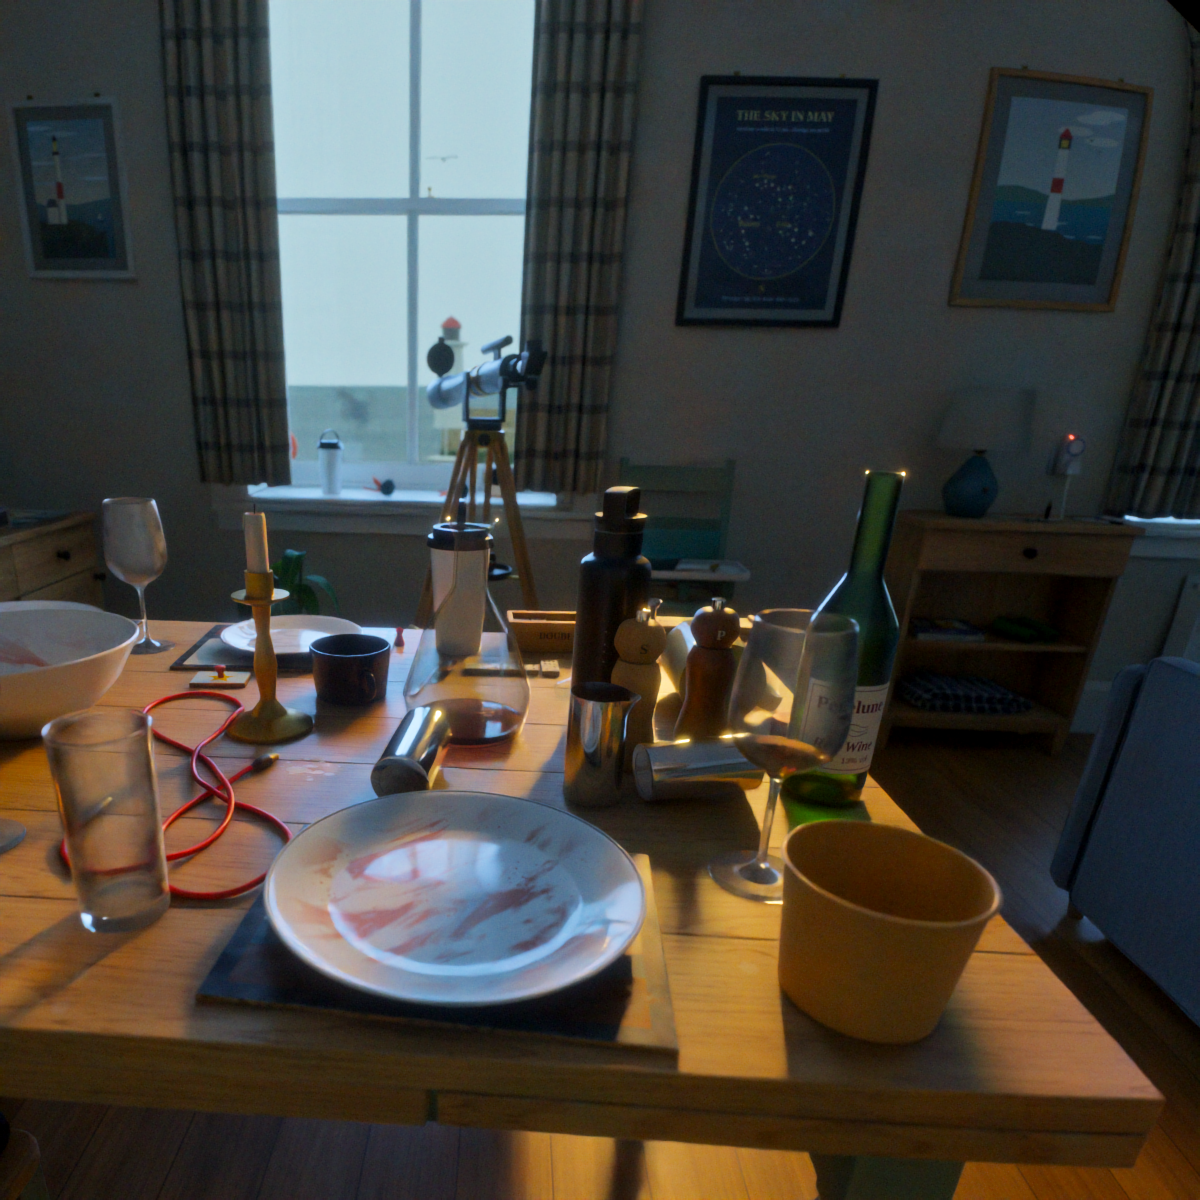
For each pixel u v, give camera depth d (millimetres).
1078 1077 454
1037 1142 454
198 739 873
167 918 576
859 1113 454
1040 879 2039
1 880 617
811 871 543
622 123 2270
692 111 2364
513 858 638
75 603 1300
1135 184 2323
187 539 2944
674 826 714
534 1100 468
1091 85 2242
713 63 2316
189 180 2433
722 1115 462
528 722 936
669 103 2361
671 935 568
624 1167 1254
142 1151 1263
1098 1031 487
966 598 2791
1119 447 2612
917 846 523
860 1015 471
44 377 2768
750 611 2901
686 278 2507
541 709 976
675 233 2483
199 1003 497
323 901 574
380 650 1023
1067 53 2229
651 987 511
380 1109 478
